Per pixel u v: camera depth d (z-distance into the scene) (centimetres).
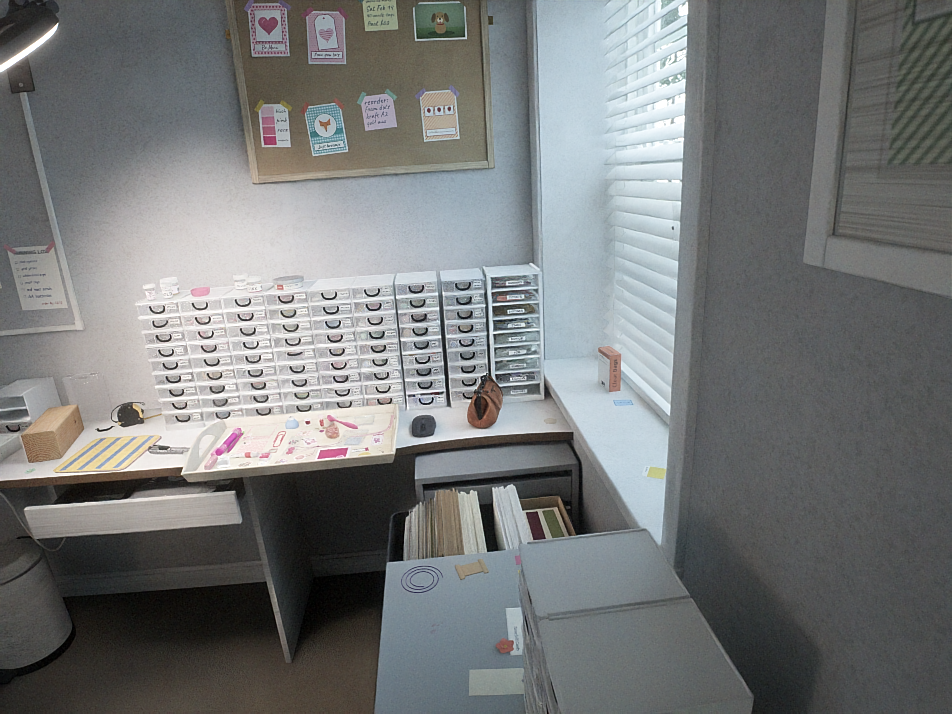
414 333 164.2
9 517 191.4
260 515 156.1
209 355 159.7
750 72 56.9
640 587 58.7
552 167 165.7
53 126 155.3
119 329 175.2
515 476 155.5
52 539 195.7
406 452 148.7
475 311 162.9
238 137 161.7
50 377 176.2
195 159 162.3
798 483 55.0
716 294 68.8
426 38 157.5
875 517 44.7
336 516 203.6
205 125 159.7
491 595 96.2
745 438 64.6
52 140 156.4
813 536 53.1
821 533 51.9
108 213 164.3
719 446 71.1
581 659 50.3
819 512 52.0
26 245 164.5
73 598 201.3
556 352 183.9
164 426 169.1
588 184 168.3
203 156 162.2
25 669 166.6
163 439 160.1
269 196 167.6
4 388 168.4
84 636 182.8
